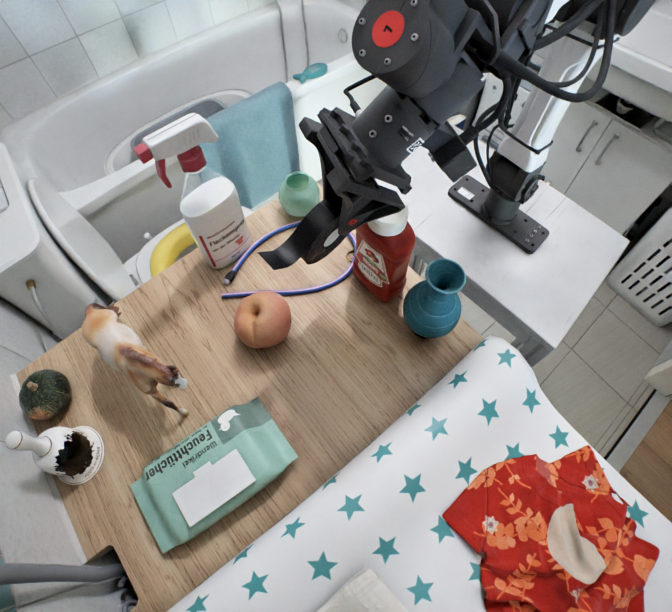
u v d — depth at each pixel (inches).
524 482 16.34
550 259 25.62
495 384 17.23
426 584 15.04
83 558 16.67
